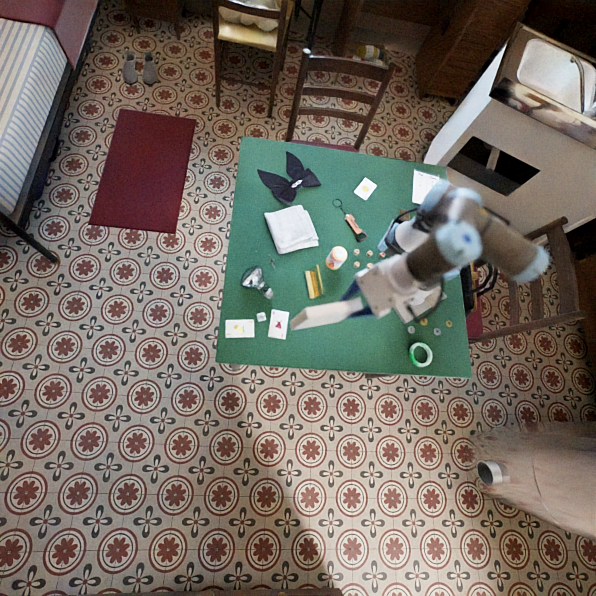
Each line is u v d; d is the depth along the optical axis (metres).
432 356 1.080
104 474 1.473
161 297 1.758
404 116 2.428
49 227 1.785
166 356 1.670
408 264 0.556
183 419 1.591
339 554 1.510
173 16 2.150
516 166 2.133
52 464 1.457
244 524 1.493
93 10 1.854
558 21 2.408
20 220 1.428
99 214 1.844
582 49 2.156
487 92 1.531
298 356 1.016
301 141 1.638
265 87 2.049
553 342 2.022
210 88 2.244
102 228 1.827
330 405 1.713
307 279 1.098
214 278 1.833
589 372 1.994
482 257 0.566
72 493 1.435
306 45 2.510
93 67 2.157
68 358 1.599
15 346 1.581
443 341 1.102
